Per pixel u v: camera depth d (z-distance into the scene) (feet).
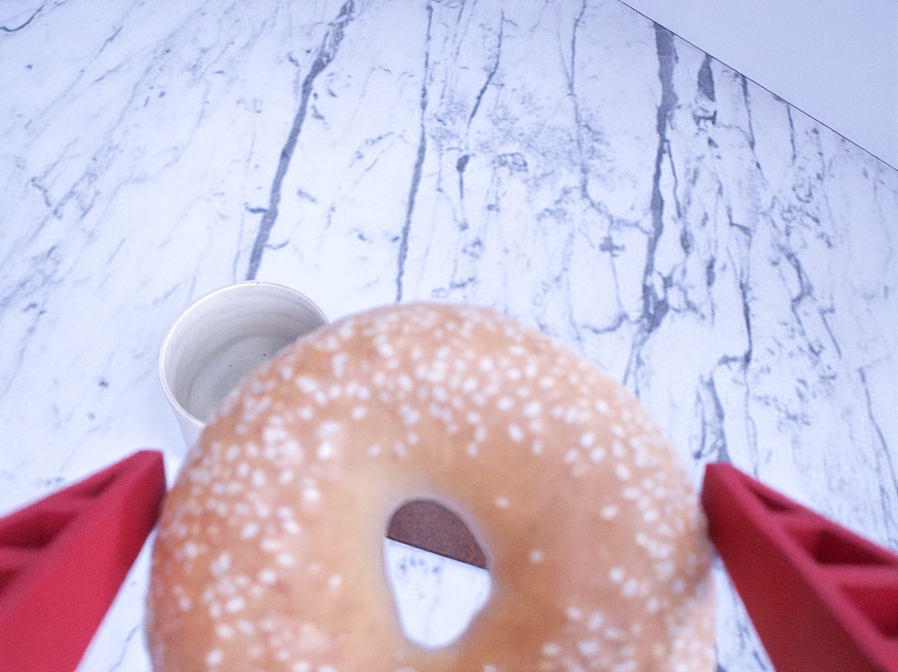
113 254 1.448
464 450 0.355
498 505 0.355
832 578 0.281
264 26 1.816
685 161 1.664
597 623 0.322
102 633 1.100
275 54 1.766
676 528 0.341
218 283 1.427
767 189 1.635
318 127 1.651
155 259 1.447
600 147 1.670
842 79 1.653
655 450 0.359
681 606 0.328
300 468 0.346
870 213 1.618
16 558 0.278
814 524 0.324
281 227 1.504
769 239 1.563
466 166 1.617
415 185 1.581
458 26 1.857
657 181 1.627
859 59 1.598
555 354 0.370
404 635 0.353
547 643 0.323
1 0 1.819
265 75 1.727
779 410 1.357
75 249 1.449
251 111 1.665
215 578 0.322
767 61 1.757
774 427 1.339
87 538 0.301
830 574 0.283
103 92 1.672
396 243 1.500
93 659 1.081
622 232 1.548
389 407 0.356
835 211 1.615
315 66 1.752
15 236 1.457
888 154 1.683
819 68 1.676
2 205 1.494
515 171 1.618
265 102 1.682
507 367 0.356
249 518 0.331
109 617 1.112
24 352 1.329
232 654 0.311
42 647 0.266
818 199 1.630
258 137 1.626
